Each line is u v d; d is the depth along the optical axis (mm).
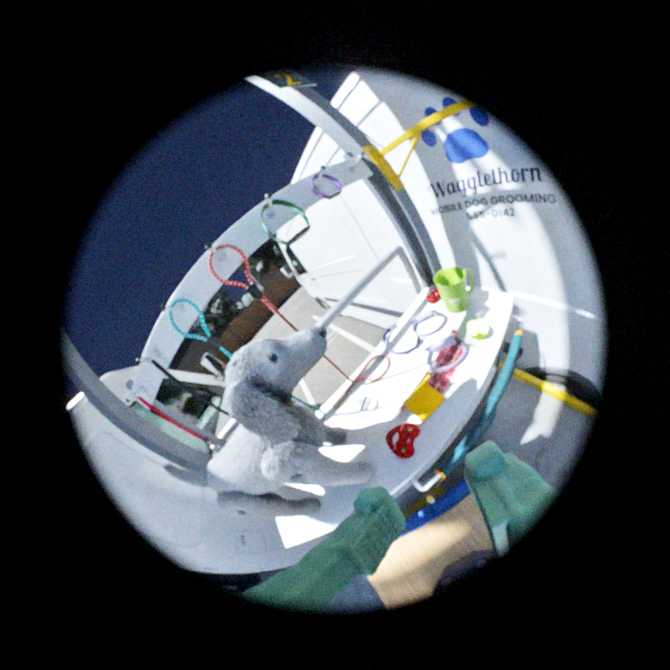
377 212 831
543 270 260
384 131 326
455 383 386
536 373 511
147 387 301
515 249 336
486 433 631
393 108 188
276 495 282
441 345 475
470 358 393
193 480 225
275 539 486
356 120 320
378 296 1751
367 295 1944
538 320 393
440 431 333
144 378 291
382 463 372
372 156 349
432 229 639
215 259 327
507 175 153
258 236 358
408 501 654
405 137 225
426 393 428
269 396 201
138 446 357
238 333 11039
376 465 378
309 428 290
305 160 765
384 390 545
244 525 469
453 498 441
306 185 351
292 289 11861
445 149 251
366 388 603
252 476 230
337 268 1908
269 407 185
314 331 263
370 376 630
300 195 358
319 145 580
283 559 356
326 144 552
